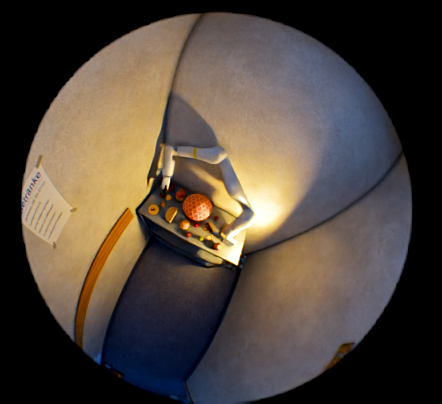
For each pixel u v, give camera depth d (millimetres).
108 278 650
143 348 601
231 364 437
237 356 506
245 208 745
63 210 191
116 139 351
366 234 297
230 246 939
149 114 438
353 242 384
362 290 161
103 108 185
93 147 252
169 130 655
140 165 639
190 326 1069
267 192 775
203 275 1517
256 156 614
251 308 939
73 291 201
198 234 905
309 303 463
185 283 1385
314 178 540
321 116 287
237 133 550
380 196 219
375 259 167
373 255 193
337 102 178
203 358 724
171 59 224
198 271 1525
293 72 190
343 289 296
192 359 716
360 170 313
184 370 515
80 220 307
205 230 936
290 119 383
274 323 580
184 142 702
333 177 464
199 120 553
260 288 1041
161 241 1469
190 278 1441
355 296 185
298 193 669
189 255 1507
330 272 462
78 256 303
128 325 755
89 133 197
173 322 1036
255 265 1396
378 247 173
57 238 157
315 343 178
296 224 885
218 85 367
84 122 145
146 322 900
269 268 1116
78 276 283
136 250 1142
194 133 630
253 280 1240
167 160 698
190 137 660
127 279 1083
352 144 267
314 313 371
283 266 943
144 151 600
